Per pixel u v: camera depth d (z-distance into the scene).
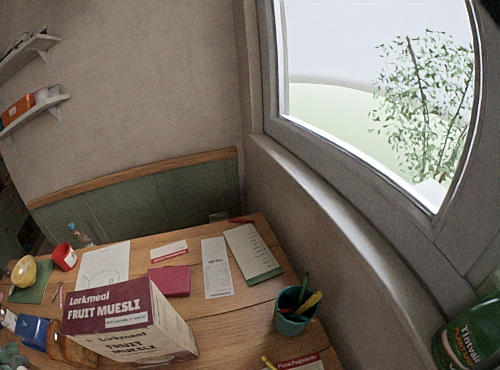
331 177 0.389
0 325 0.221
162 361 0.277
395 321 0.189
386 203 0.250
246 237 0.587
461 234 0.118
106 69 0.543
